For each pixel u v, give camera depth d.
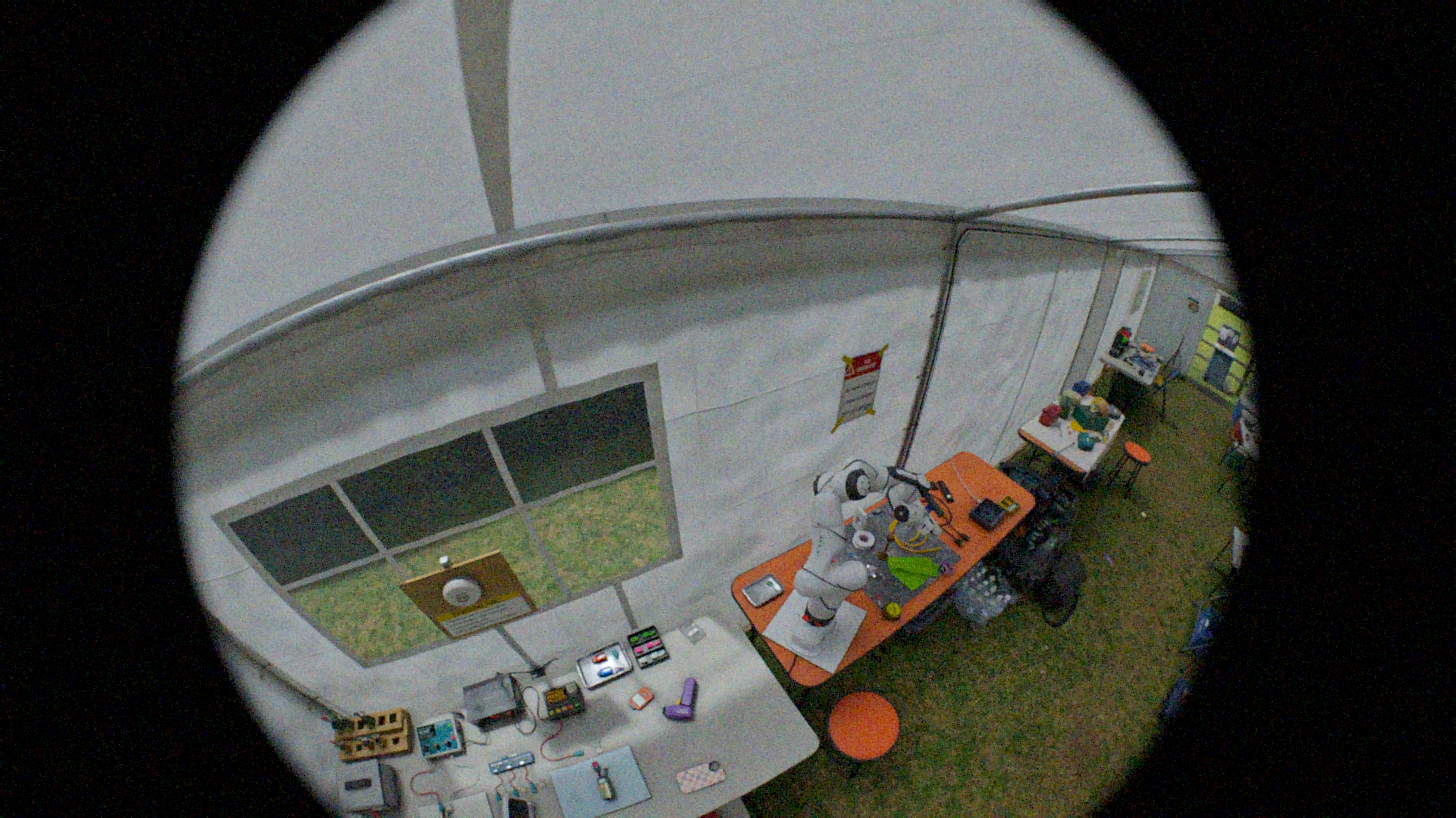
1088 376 3.932
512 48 0.204
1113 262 2.665
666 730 1.166
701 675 1.339
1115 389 3.912
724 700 1.256
